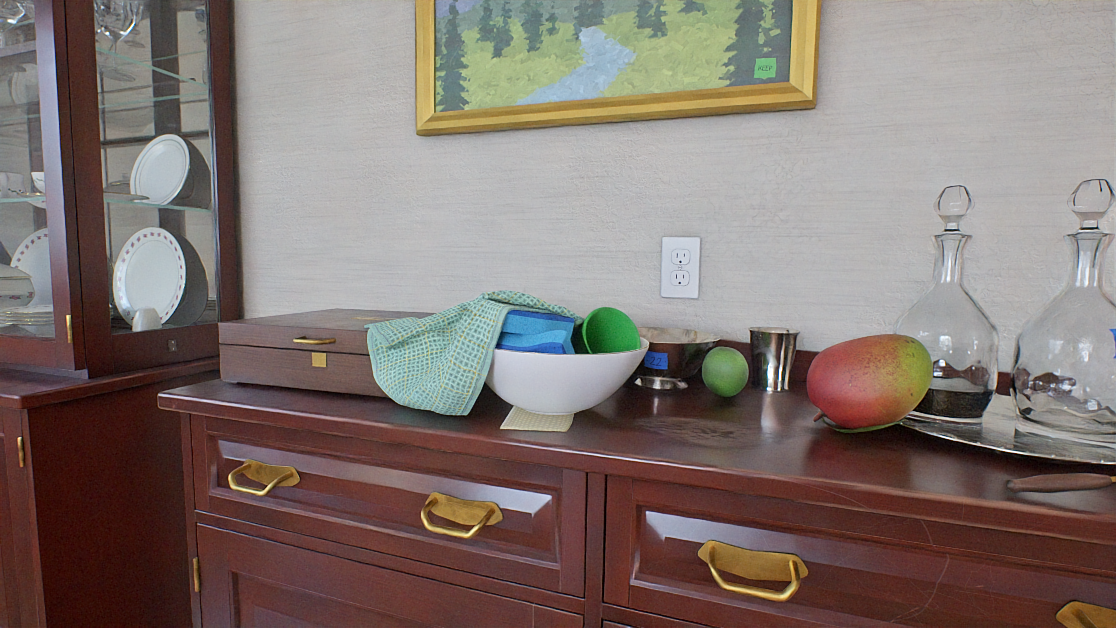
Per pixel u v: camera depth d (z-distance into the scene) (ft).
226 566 2.420
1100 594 1.384
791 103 2.745
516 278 3.423
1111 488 1.466
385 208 3.701
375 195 3.719
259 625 2.388
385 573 2.126
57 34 2.918
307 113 3.851
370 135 3.692
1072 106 2.442
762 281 2.945
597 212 3.216
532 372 1.851
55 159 2.978
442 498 2.002
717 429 1.968
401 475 2.085
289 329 2.427
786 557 1.616
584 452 1.740
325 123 3.807
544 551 1.916
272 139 3.975
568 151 3.243
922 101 2.633
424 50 3.407
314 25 3.770
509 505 1.926
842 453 1.729
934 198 2.651
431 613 2.069
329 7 3.717
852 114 2.737
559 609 1.893
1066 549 1.388
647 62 3.002
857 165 2.749
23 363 3.233
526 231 3.375
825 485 1.509
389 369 2.179
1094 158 2.432
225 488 2.416
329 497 2.199
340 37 3.708
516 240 3.402
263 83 3.960
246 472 2.323
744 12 2.818
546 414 2.104
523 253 3.393
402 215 3.661
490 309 1.926
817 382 1.976
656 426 1.995
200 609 2.506
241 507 2.358
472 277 3.525
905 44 2.637
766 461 1.649
